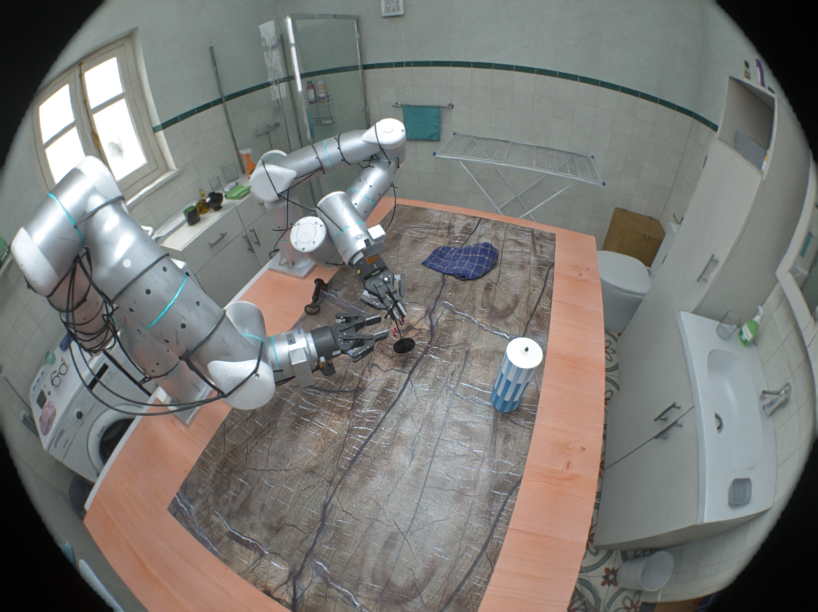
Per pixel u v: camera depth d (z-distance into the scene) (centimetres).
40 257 17.0
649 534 62.0
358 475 61.9
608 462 117.3
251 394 44.9
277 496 57.7
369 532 52.7
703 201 88.5
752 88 40.7
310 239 75.5
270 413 73.1
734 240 67.0
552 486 56.7
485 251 104.3
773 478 35.0
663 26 95.2
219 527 50.6
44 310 86.1
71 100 70.1
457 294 100.4
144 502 51.1
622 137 166.5
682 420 72.5
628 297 159.5
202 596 36.9
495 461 62.5
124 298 28.5
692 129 131.7
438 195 262.4
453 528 52.6
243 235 173.9
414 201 147.2
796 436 31.5
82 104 79.5
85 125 89.0
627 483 92.4
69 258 22.3
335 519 54.6
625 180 186.4
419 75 191.9
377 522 54.2
